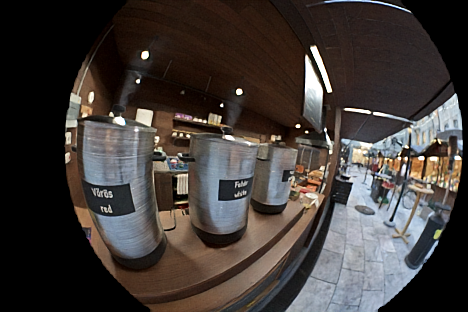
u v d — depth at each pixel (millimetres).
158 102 1365
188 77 1417
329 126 3284
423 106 288
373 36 209
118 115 128
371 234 1203
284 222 543
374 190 2989
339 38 335
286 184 621
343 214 2188
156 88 1270
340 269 706
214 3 325
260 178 622
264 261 344
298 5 241
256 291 306
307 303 332
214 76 1433
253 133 3327
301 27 376
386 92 530
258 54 939
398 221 1184
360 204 2645
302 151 5444
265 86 1644
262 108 2815
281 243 473
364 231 1367
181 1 209
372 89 608
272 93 1862
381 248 739
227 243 338
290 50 816
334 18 231
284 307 323
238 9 411
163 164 1395
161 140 1520
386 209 1967
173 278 106
